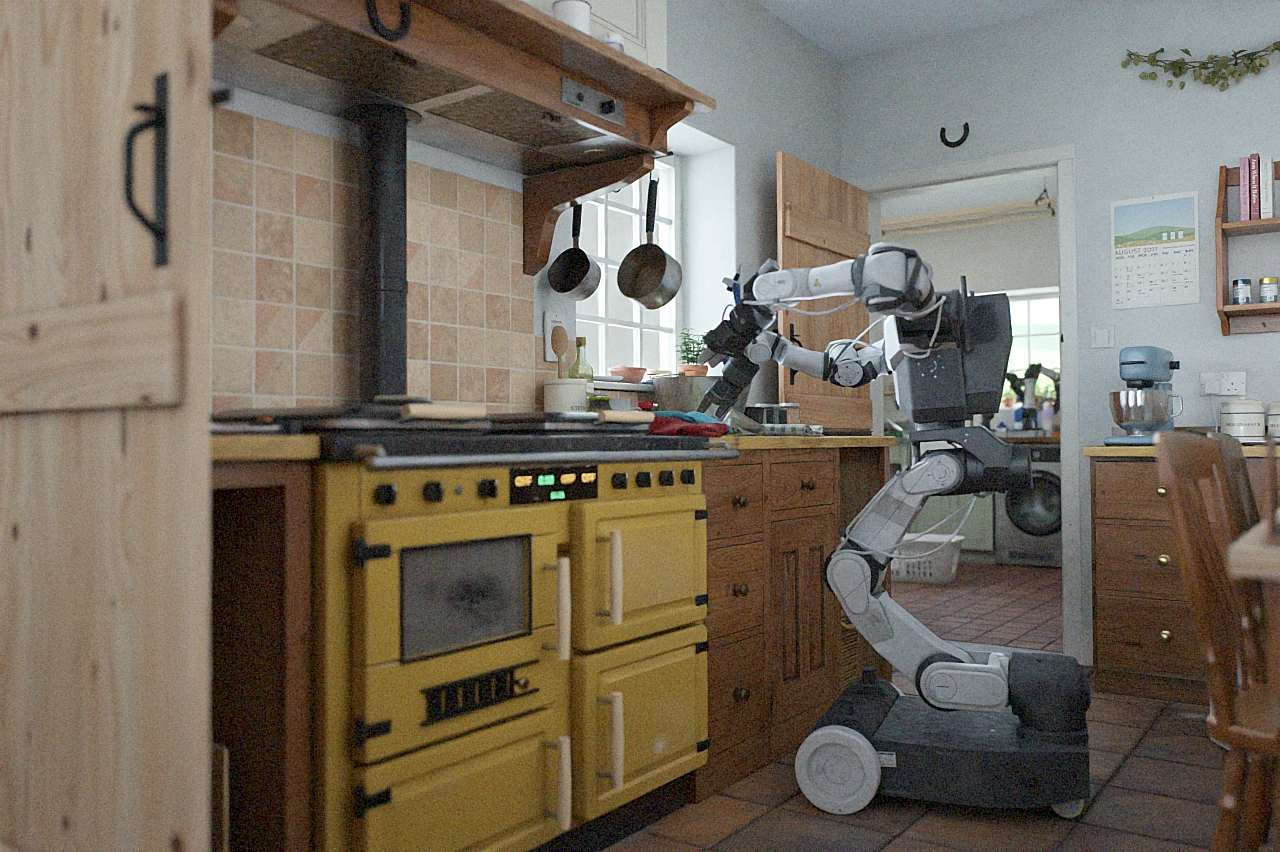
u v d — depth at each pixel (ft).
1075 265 13.282
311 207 7.584
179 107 3.975
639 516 7.255
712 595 8.449
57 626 4.497
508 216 9.315
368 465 5.087
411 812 5.488
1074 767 7.708
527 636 6.264
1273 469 4.170
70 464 4.447
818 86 14.649
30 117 4.711
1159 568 11.288
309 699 5.252
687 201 13.106
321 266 7.652
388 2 6.259
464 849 5.811
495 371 9.145
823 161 14.748
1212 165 12.398
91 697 4.316
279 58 6.573
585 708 6.730
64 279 4.499
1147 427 11.594
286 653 5.148
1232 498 6.502
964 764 7.798
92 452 4.337
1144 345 12.813
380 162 7.570
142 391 3.985
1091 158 13.202
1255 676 6.003
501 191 9.245
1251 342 12.139
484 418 6.498
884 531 8.619
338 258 7.775
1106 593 11.604
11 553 4.765
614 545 6.720
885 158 14.834
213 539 5.677
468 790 5.834
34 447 4.644
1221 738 5.172
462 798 5.794
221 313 6.977
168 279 4.006
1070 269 13.312
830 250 13.766
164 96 4.028
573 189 9.116
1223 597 5.727
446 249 8.685
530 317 9.538
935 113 14.414
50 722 4.524
